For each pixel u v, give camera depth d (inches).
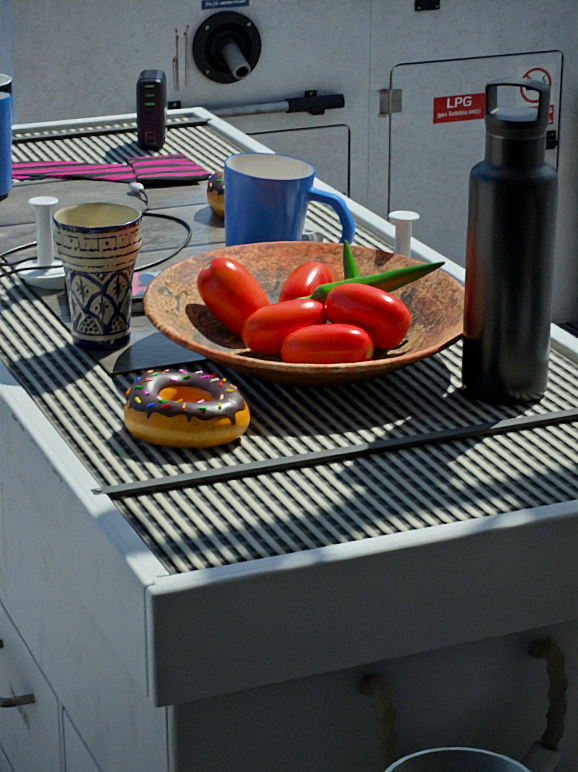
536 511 55.06
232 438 59.80
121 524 54.26
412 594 53.69
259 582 51.57
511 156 60.52
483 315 62.25
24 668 69.69
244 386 64.88
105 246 65.75
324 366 61.34
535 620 55.74
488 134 60.95
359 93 140.50
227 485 57.31
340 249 71.54
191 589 50.83
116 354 67.40
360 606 53.14
